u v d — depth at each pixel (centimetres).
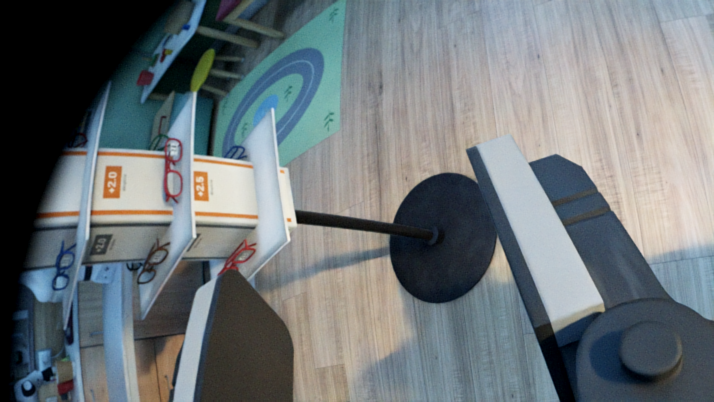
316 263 170.3
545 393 136.7
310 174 167.4
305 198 169.9
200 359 5.3
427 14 134.8
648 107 111.6
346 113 155.7
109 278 121.9
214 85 204.5
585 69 116.5
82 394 132.2
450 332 147.3
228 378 5.7
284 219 72.7
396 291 154.4
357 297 162.5
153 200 55.1
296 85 167.7
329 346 172.2
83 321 133.3
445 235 141.6
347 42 152.3
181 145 56.3
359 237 158.9
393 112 146.1
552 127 123.8
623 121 115.2
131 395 123.0
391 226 122.0
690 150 109.3
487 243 136.3
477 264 138.7
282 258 179.9
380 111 148.5
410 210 146.3
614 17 109.5
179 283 184.1
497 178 5.6
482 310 141.5
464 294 142.9
